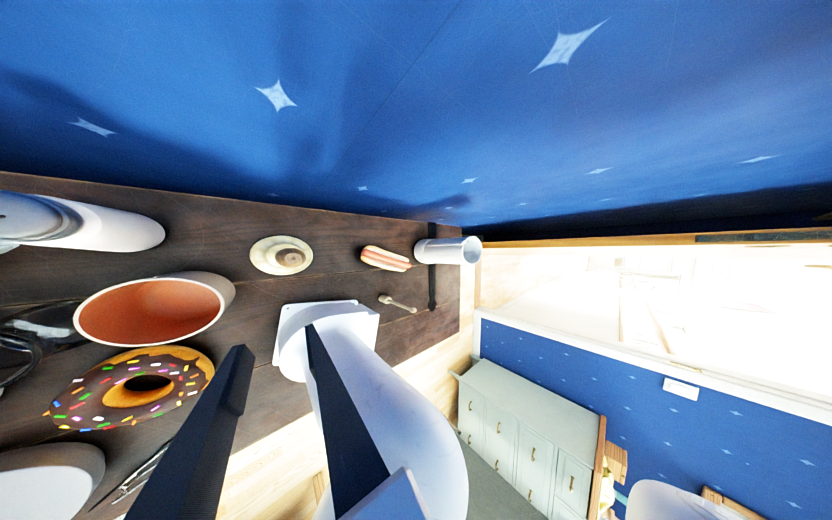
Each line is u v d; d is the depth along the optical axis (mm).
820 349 2162
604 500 827
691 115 148
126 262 181
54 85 112
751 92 127
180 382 187
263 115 140
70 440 169
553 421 1015
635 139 180
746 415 721
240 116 140
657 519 105
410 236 423
